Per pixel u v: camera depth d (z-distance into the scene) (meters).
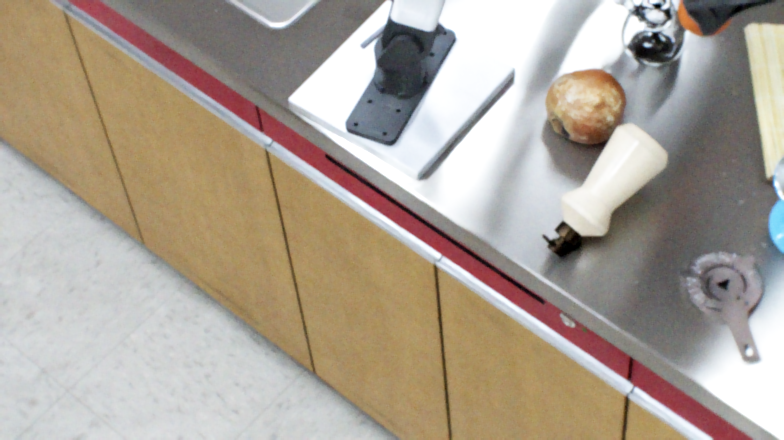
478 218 1.962
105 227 3.137
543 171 1.996
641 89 2.060
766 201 1.944
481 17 2.153
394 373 2.517
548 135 2.028
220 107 2.325
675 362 1.825
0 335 3.009
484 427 2.405
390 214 2.133
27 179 3.221
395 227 2.179
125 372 2.941
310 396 2.883
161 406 2.894
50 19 2.531
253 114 2.227
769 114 2.009
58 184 3.208
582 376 2.056
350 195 2.215
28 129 2.995
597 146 2.012
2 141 3.284
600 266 1.908
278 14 2.182
